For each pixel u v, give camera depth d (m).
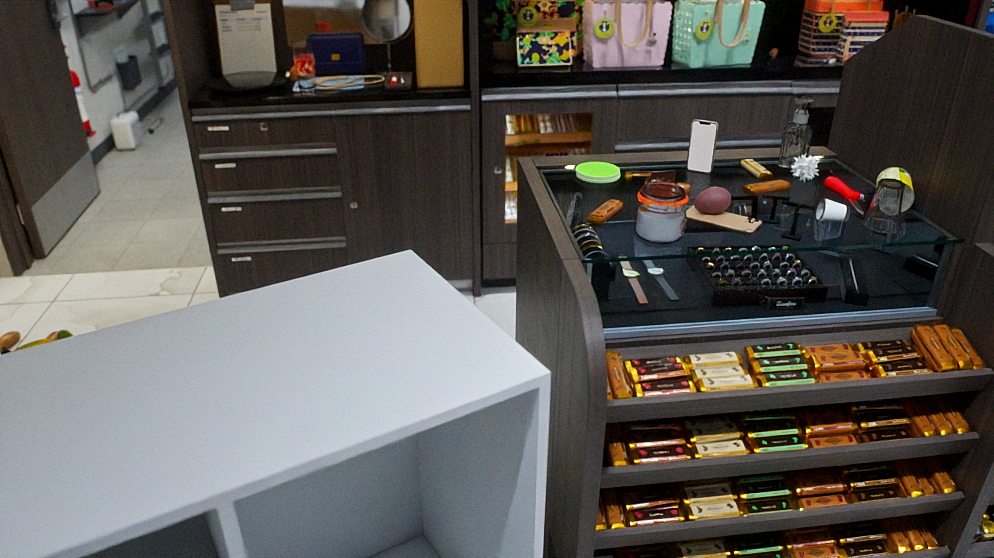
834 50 3.088
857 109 1.887
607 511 1.527
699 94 2.918
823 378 1.468
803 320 1.578
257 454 1.071
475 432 1.542
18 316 3.109
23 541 0.923
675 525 1.505
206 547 1.460
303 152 2.845
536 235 1.733
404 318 1.402
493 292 3.281
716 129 1.803
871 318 1.597
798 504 1.568
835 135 1.996
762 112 2.983
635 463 1.457
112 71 5.103
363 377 1.237
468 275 3.185
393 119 2.829
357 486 1.851
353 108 2.807
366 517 1.911
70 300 3.229
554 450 1.653
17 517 0.959
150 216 4.033
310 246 3.034
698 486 1.574
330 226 3.006
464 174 2.966
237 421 1.136
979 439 1.518
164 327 1.375
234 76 2.906
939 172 1.598
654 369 1.450
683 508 1.558
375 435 1.108
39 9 3.661
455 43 2.766
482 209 3.069
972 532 1.582
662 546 1.634
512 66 2.907
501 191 3.019
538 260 1.725
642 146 2.992
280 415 1.150
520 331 2.111
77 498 0.991
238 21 2.979
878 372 1.465
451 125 2.866
